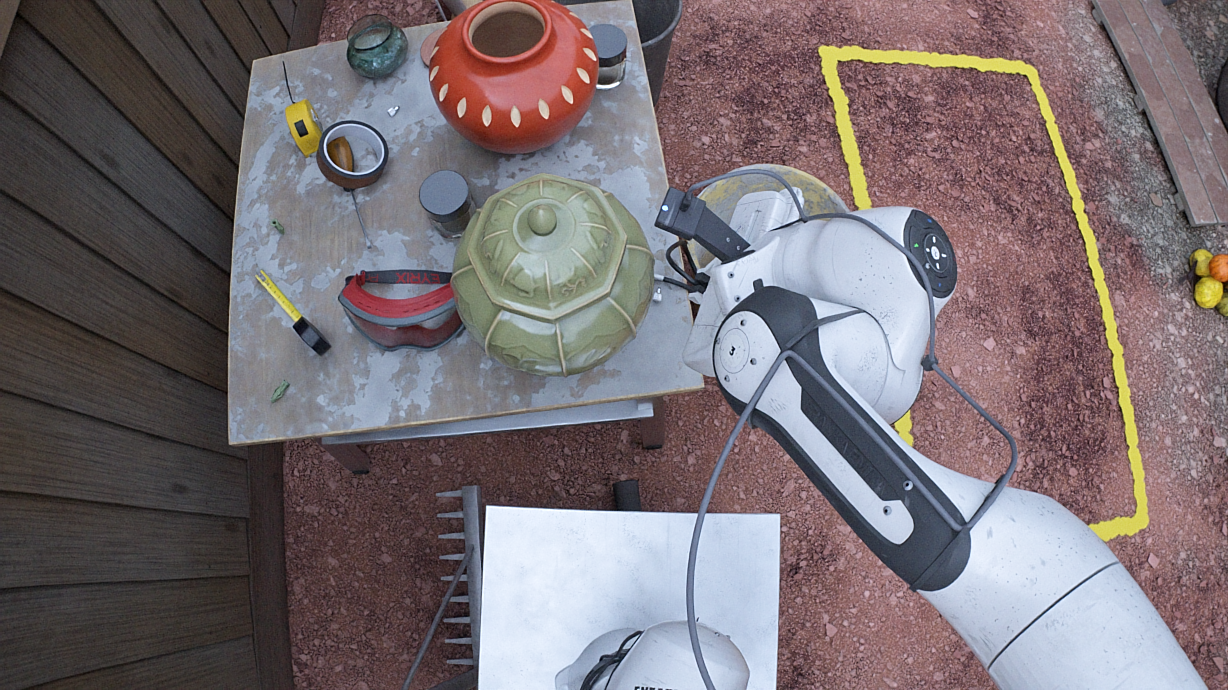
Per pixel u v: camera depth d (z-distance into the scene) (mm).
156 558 822
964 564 361
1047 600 330
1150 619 303
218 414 1063
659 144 916
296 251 870
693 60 1570
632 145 914
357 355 833
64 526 644
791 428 459
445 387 824
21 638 550
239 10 1145
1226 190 1470
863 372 495
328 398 818
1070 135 1549
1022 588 342
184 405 956
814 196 1214
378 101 932
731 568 874
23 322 609
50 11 632
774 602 862
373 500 1292
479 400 821
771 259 598
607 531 885
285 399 817
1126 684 283
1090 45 1643
